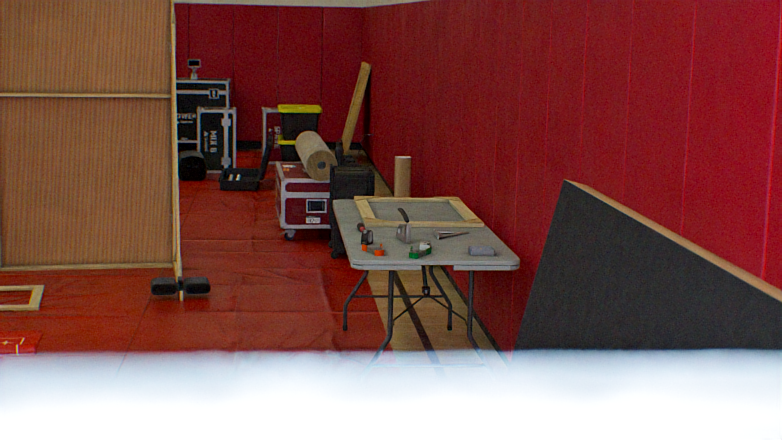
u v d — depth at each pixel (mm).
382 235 6000
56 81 8453
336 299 7861
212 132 13870
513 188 6016
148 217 8742
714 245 3275
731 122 3159
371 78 14774
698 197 3400
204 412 305
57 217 8606
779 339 2588
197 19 16256
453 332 7098
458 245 5778
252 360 6428
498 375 325
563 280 4262
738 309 2821
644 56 3903
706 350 2938
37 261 8627
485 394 316
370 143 14867
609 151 4303
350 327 7158
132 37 8512
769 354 2615
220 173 13992
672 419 314
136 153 8649
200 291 7755
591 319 3853
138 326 7075
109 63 8508
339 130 16675
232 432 302
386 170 12750
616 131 4217
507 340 6146
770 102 2912
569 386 321
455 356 6593
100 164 8609
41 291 7798
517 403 314
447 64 8324
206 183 13137
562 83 5009
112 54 8503
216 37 16317
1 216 8524
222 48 16348
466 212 6654
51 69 8433
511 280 6052
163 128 8661
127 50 8520
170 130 8673
